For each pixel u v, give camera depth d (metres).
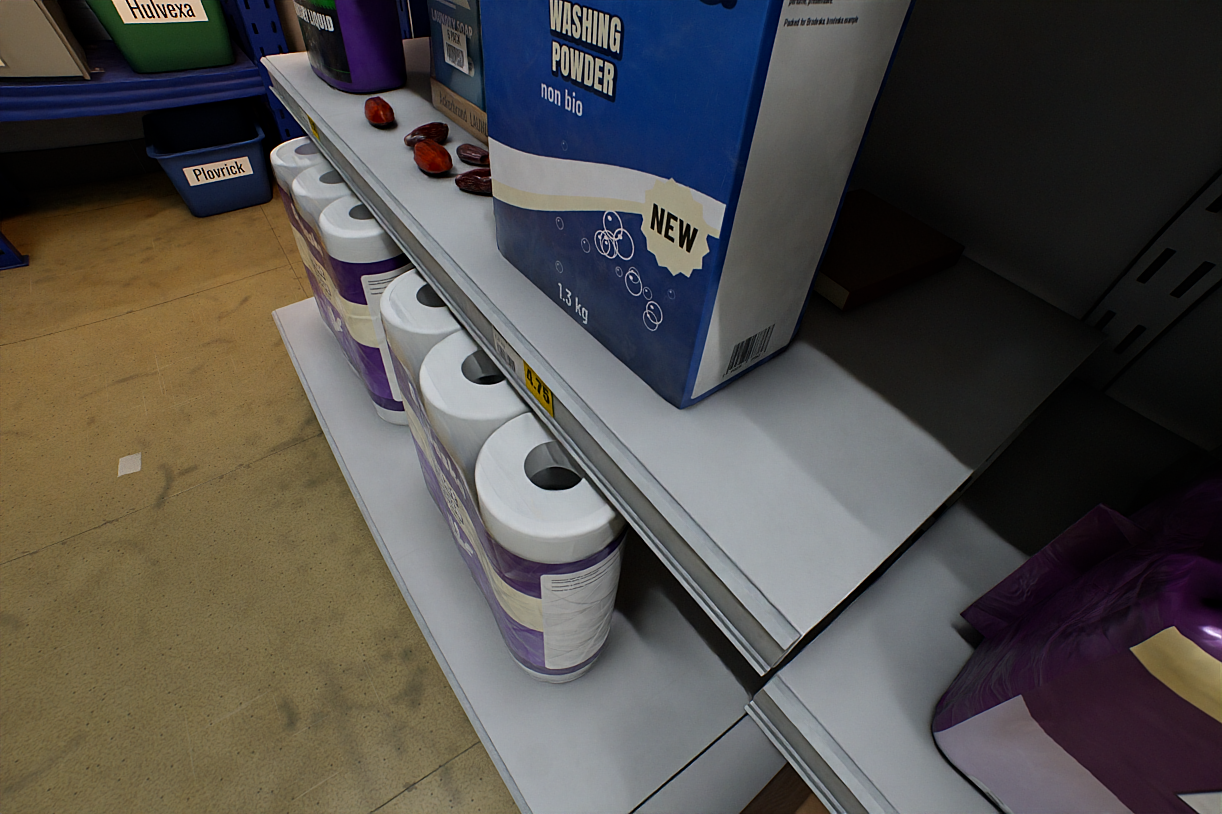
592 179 0.265
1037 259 0.403
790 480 0.266
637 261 0.265
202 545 0.805
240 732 0.639
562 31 0.235
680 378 0.278
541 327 0.333
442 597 0.612
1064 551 0.190
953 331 0.363
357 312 0.636
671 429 0.284
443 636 0.582
